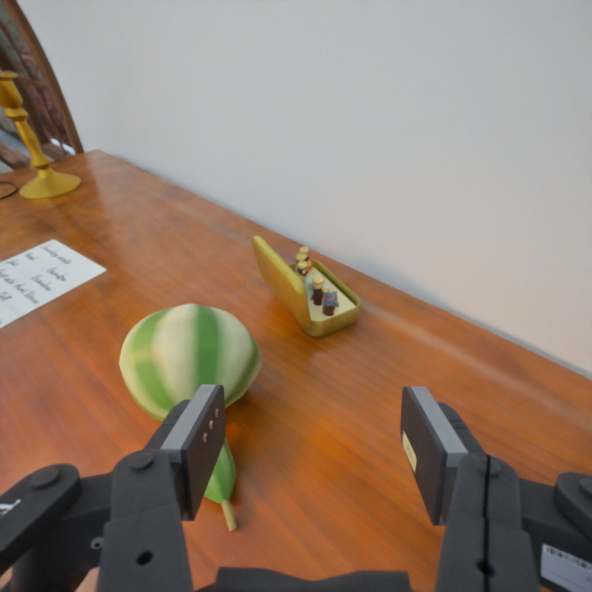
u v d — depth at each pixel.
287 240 0.480
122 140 0.731
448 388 0.298
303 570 0.204
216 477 0.219
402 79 0.313
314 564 0.206
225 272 0.425
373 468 0.249
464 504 0.071
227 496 0.223
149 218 0.528
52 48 0.741
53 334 0.349
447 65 0.284
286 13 0.355
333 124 0.382
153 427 0.274
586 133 0.249
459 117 0.297
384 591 0.056
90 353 0.330
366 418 0.278
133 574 0.052
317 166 0.423
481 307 0.369
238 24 0.400
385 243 0.411
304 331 0.349
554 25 0.237
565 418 0.275
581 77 0.238
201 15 0.429
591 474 0.244
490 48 0.261
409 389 0.118
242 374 0.242
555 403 0.286
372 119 0.350
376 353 0.327
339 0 0.315
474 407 0.284
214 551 0.211
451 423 0.107
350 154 0.385
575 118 0.249
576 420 0.274
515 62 0.255
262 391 0.297
